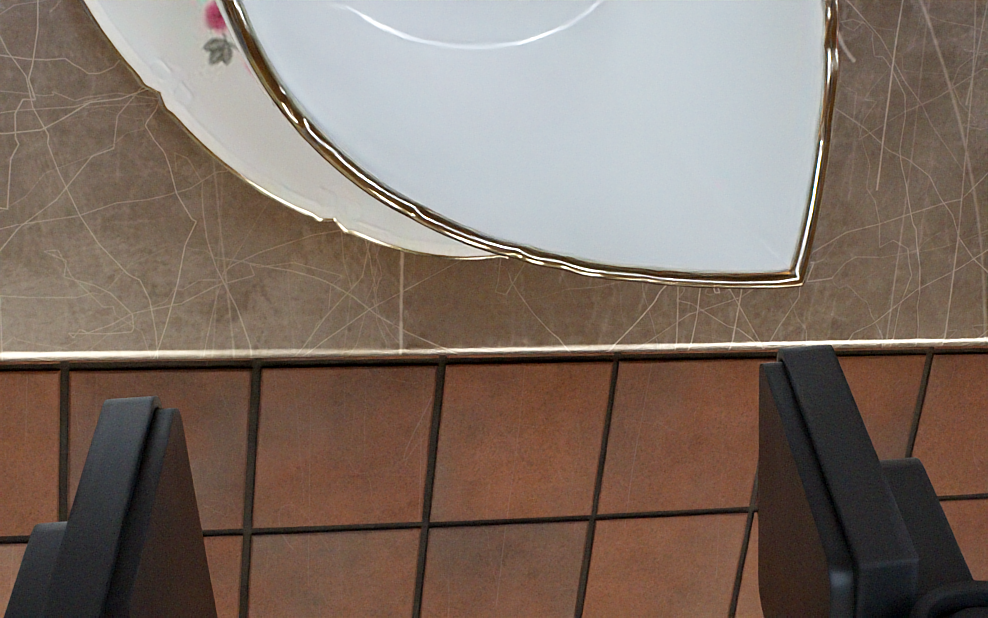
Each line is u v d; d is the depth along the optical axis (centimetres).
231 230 48.4
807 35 39.9
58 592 14.9
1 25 44.5
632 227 41.6
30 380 144.4
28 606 16.1
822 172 39.9
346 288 50.0
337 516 157.3
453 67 44.6
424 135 42.9
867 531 14.9
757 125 41.8
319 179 46.8
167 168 47.2
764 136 41.6
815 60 39.7
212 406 149.9
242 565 157.0
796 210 40.4
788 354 17.7
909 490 16.8
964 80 53.1
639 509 166.1
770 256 40.8
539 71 45.0
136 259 48.0
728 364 162.7
